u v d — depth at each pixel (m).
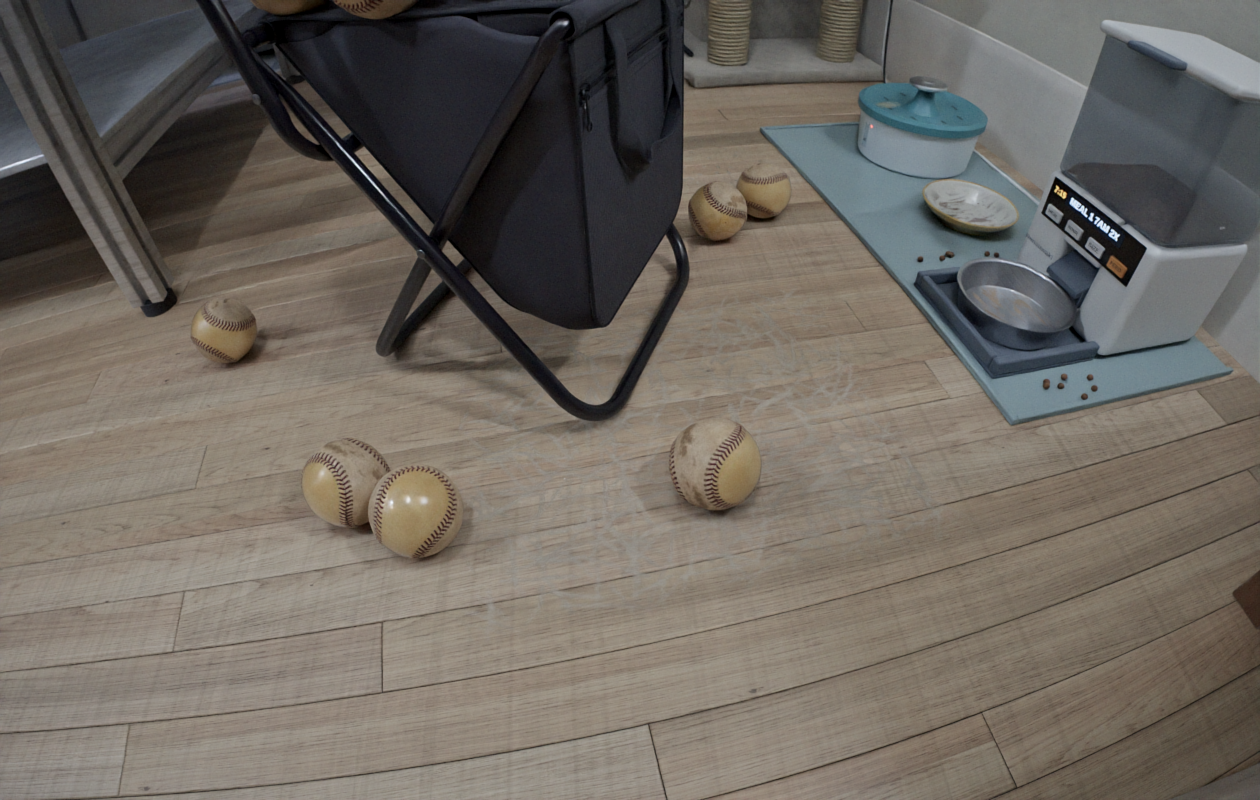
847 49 1.229
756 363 0.648
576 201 0.433
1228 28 0.555
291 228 0.872
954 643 0.441
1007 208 0.828
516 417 0.603
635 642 0.452
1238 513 0.503
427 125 0.422
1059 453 0.560
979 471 0.549
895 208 0.859
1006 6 0.896
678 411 0.605
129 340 0.711
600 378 0.637
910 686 0.422
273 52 1.647
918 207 0.863
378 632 0.457
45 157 0.555
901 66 1.209
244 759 0.387
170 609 0.463
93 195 0.605
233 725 0.403
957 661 0.432
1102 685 0.409
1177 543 0.487
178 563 0.494
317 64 0.411
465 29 0.359
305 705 0.416
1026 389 0.613
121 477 0.558
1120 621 0.442
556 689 0.429
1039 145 0.907
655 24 0.463
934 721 0.403
